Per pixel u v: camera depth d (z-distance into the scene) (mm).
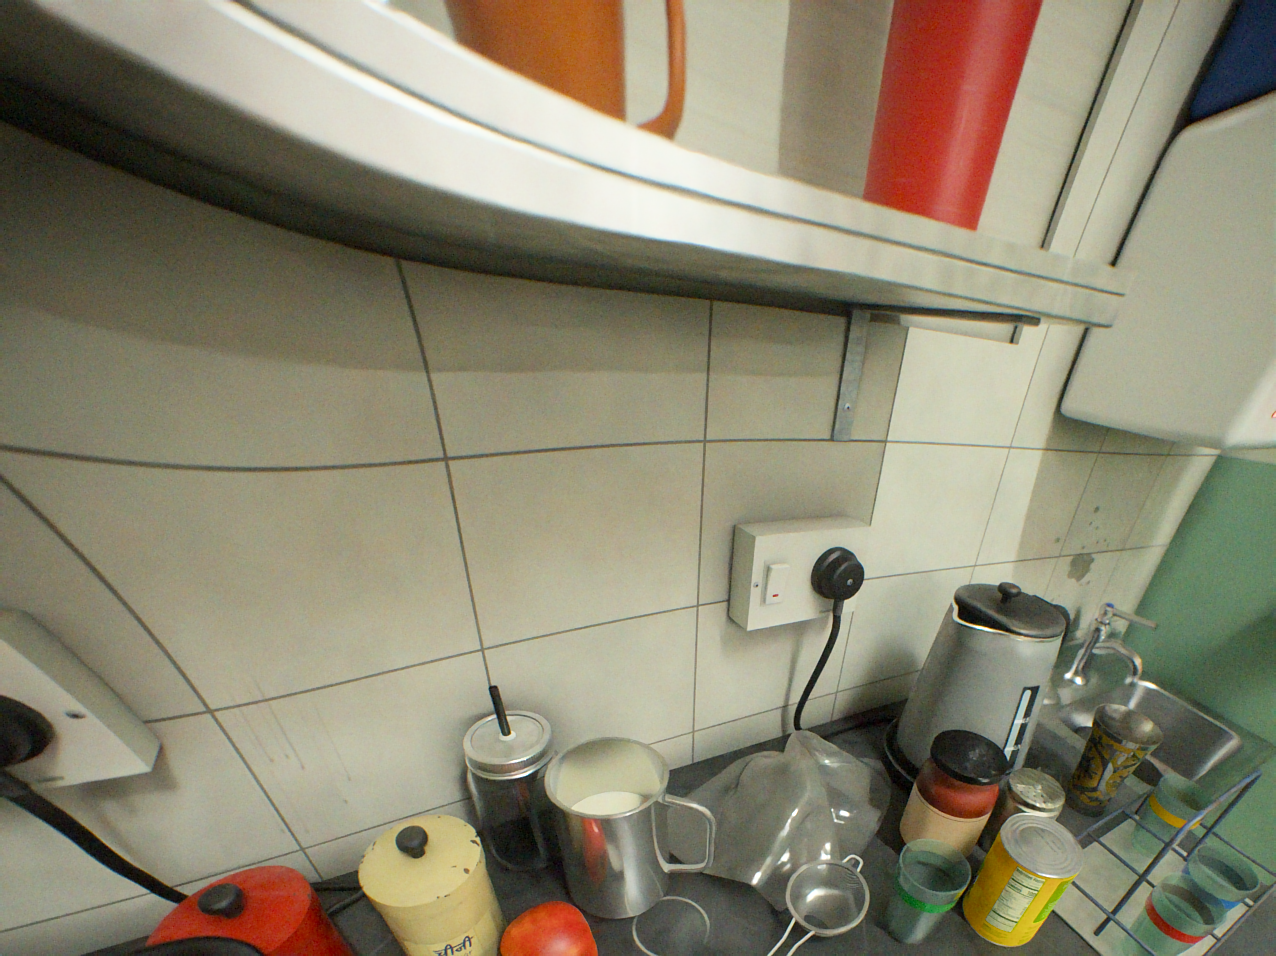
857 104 363
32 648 294
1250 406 477
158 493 296
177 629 333
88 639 318
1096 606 962
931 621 742
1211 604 943
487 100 162
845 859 521
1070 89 433
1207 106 468
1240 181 458
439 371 324
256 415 296
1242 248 461
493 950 440
